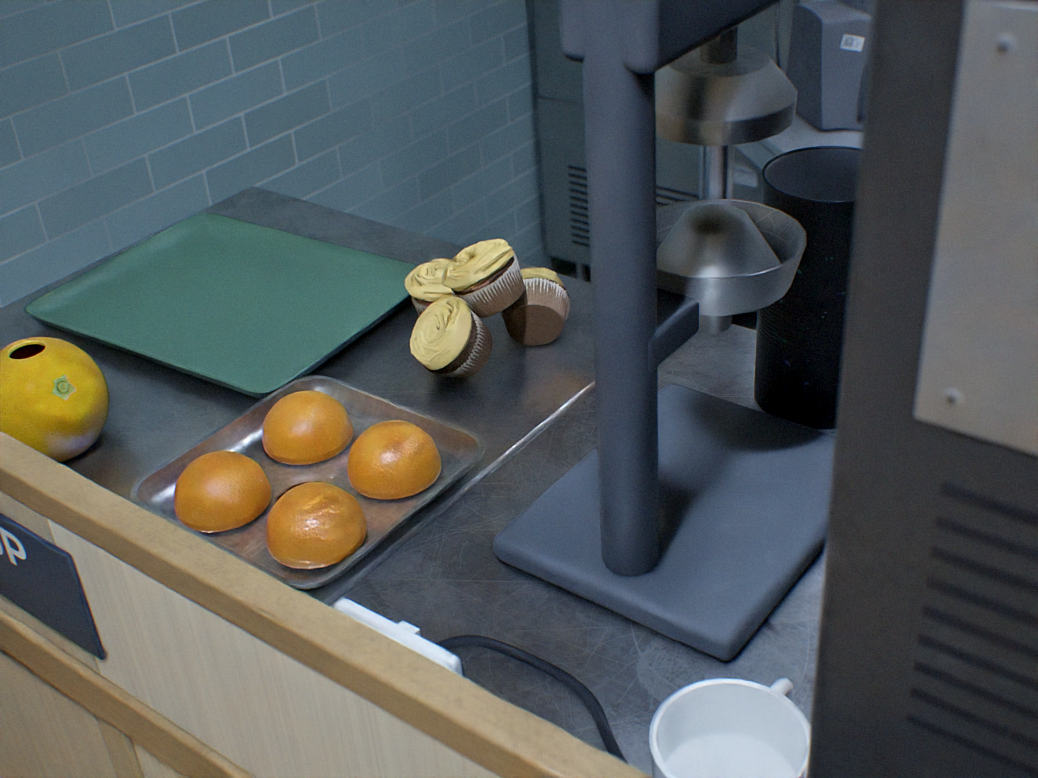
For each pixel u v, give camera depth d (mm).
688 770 688
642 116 651
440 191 2549
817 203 870
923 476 429
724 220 778
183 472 931
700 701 678
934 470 425
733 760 692
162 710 785
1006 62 345
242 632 659
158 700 781
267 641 643
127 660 781
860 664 490
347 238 1330
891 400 422
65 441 985
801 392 957
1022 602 428
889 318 407
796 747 658
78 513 716
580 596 832
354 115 2287
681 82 720
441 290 1122
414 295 1130
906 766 501
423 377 1084
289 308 1198
